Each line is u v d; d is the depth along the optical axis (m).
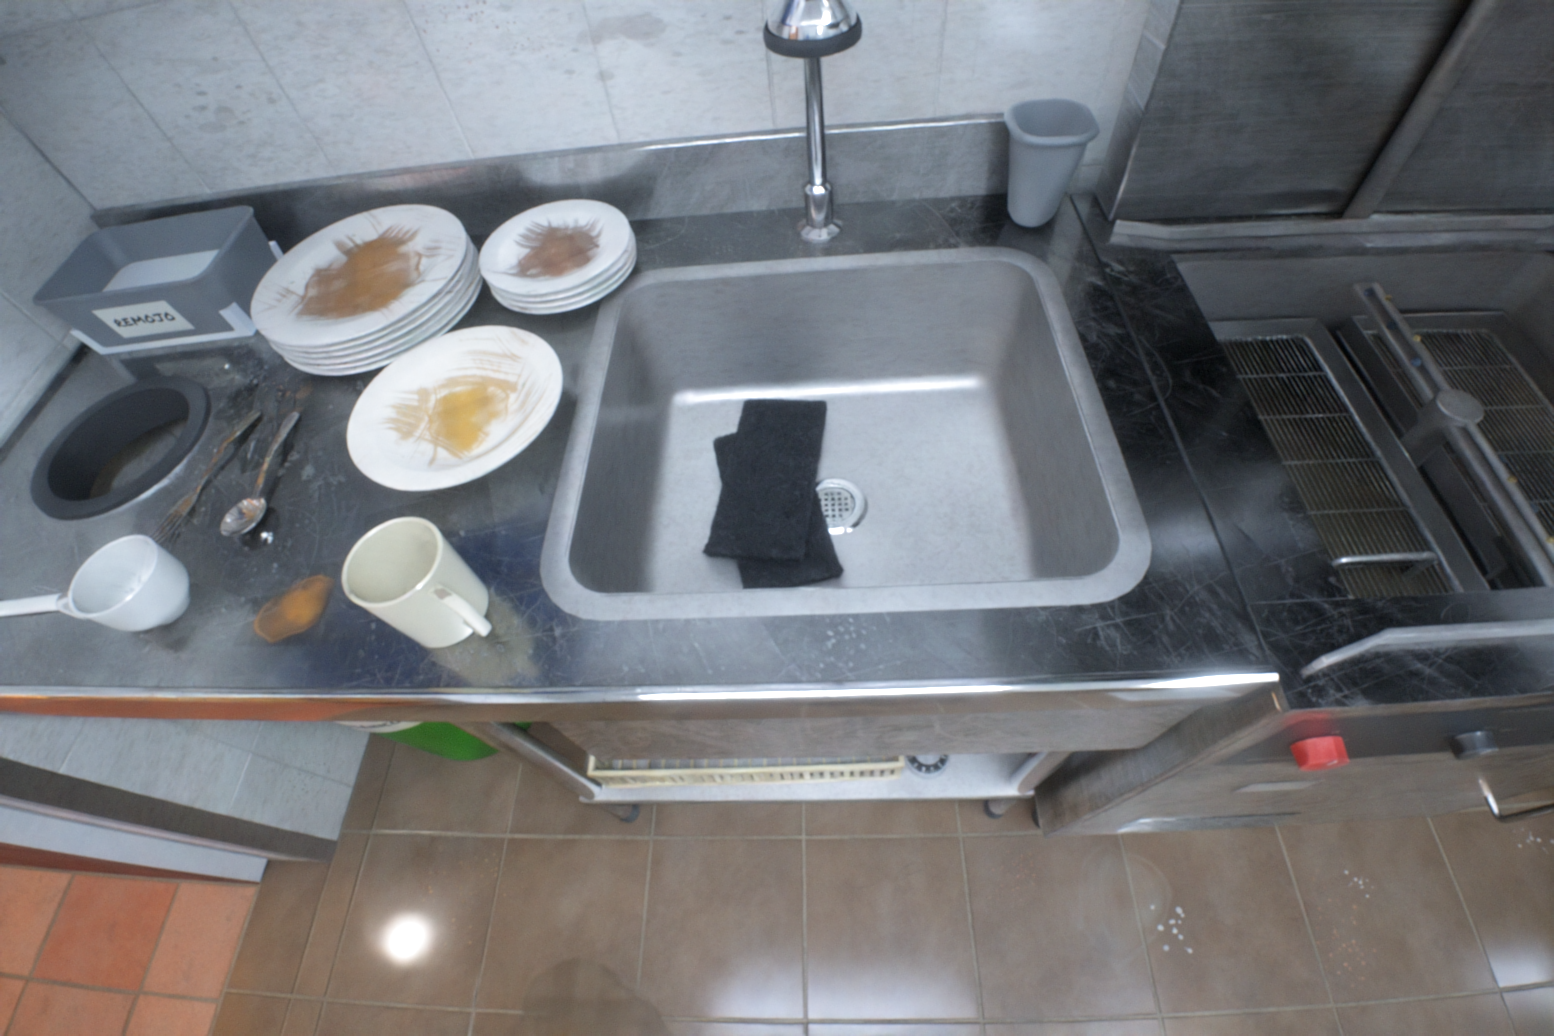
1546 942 1.039
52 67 0.746
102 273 0.877
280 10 0.710
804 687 0.518
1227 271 0.793
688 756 0.704
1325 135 0.719
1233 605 0.530
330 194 0.878
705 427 0.955
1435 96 0.648
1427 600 0.514
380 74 0.772
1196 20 0.630
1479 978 1.026
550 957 1.193
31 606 0.628
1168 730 0.667
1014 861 1.215
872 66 0.768
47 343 0.845
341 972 1.201
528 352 0.730
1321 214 0.801
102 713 0.595
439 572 0.515
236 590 0.627
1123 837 1.219
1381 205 0.787
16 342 0.807
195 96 0.785
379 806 1.375
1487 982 1.021
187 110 0.799
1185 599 0.537
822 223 0.840
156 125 0.813
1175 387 0.663
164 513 0.692
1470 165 0.737
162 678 0.579
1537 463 0.708
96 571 0.587
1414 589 0.645
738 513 0.829
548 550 0.620
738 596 0.576
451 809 1.358
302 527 0.663
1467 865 1.122
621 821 1.319
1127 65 0.758
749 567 0.802
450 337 0.752
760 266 0.830
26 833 0.897
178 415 0.847
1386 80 0.665
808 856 1.254
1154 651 0.515
